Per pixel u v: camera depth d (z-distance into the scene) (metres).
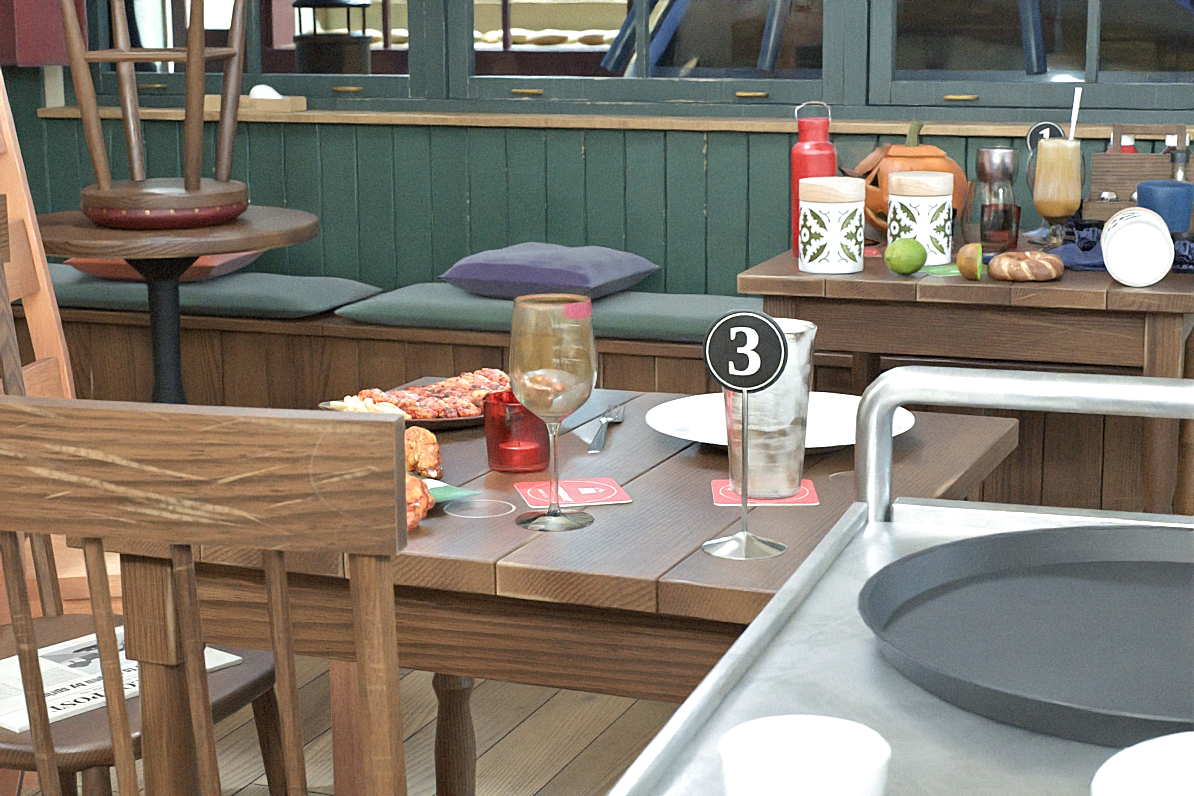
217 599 1.919
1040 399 1.381
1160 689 1.082
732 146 4.635
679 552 1.769
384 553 1.263
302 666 3.792
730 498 1.940
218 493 1.279
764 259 4.658
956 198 3.713
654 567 1.726
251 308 4.632
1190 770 0.900
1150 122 4.394
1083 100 4.450
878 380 1.417
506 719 3.517
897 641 1.162
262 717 2.442
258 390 4.676
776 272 3.358
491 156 4.843
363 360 4.568
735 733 0.933
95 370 4.819
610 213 4.766
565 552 1.772
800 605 1.242
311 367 4.619
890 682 1.108
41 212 5.306
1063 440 4.061
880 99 4.602
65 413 1.296
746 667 1.124
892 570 1.236
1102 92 4.434
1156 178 3.644
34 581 2.755
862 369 3.936
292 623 1.893
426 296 4.578
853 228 3.329
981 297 3.216
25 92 5.258
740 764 0.897
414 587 1.838
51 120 5.246
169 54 3.910
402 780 1.328
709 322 4.277
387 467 1.252
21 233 3.069
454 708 2.519
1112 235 3.167
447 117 4.831
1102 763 0.994
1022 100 4.495
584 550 1.778
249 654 2.416
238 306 4.643
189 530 1.288
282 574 1.296
